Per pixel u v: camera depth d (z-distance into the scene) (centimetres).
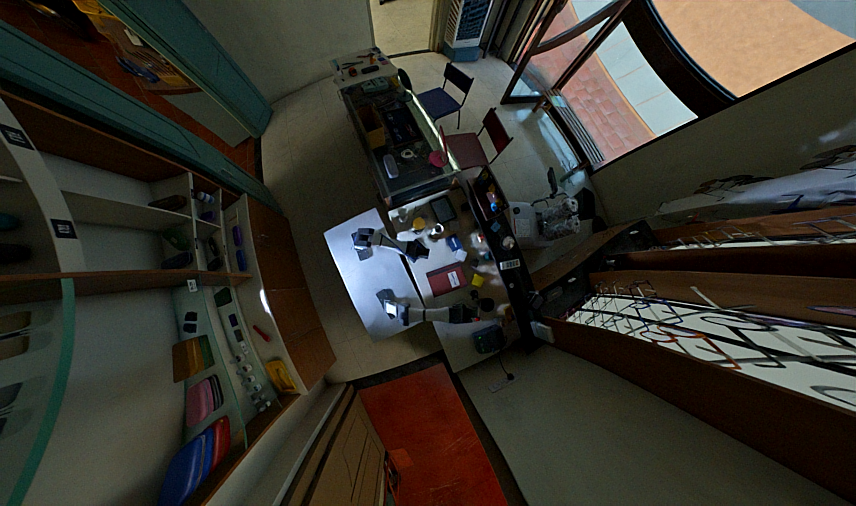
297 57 197.3
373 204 223.1
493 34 222.9
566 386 68.7
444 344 131.8
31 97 75.7
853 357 54.5
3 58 67.4
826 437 40.9
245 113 186.3
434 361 201.6
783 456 45.6
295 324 151.7
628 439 48.7
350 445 120.4
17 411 53.0
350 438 127.2
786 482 45.1
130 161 73.3
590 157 190.2
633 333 71.7
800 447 43.4
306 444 89.5
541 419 59.6
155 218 69.9
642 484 43.8
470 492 174.9
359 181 226.7
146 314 66.1
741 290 71.3
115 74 255.6
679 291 80.0
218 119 181.2
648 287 87.5
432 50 261.7
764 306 70.7
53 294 55.4
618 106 251.3
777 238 108.0
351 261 141.1
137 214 66.2
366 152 135.7
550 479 45.6
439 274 136.2
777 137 132.7
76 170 70.9
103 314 61.0
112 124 71.9
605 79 258.9
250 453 79.5
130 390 60.4
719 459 46.5
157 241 75.9
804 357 54.4
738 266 88.9
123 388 59.8
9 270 49.5
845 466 41.8
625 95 253.9
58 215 52.8
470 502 173.9
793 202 113.9
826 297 65.3
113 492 57.9
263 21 165.6
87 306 60.1
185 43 138.3
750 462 46.5
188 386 68.6
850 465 41.4
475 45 232.4
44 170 55.4
